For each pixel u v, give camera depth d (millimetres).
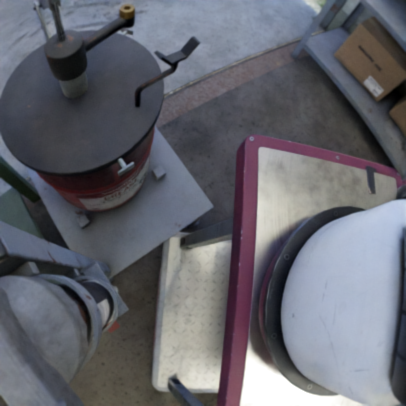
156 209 834
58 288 157
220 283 959
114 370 970
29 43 1218
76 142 462
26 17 1255
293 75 1413
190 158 1207
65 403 100
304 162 294
